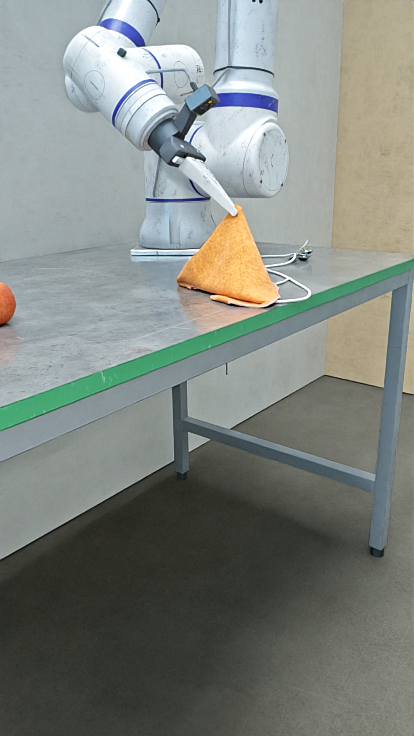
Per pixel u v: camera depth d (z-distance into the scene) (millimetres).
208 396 2205
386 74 2388
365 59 2423
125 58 948
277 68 2147
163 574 1540
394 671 1234
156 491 1930
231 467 2075
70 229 1566
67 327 796
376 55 2392
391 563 1568
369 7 2359
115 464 1880
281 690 1194
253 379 2431
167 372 731
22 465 1593
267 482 1975
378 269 1185
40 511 1673
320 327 2812
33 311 885
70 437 1709
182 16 1731
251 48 1216
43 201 1484
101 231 1651
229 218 966
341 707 1154
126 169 1678
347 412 2513
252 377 2422
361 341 2771
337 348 2860
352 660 1263
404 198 2475
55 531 1726
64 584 1507
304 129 2368
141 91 934
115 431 1851
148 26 1157
